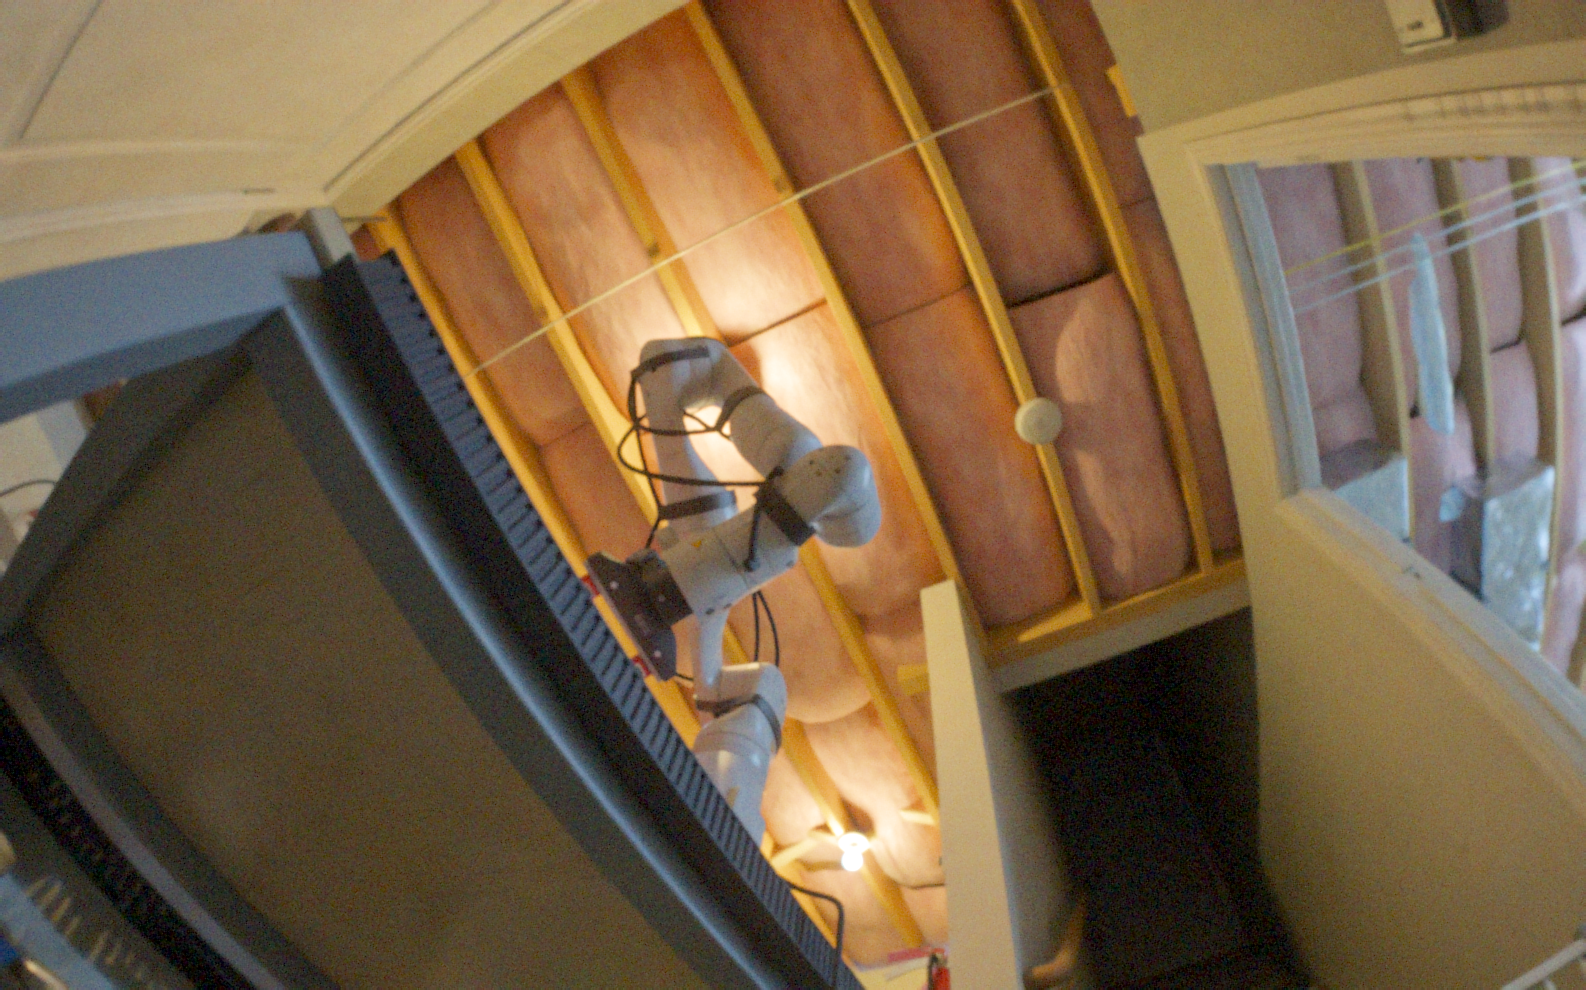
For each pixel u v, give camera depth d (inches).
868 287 75.63
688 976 23.73
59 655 23.40
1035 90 65.90
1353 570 48.88
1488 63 16.77
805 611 89.97
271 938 29.45
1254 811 103.27
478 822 21.36
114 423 14.64
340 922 27.34
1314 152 35.84
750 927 20.23
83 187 30.22
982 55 62.82
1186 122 49.16
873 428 80.95
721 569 23.30
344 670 19.32
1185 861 157.49
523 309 80.63
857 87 66.96
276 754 22.09
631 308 77.54
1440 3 16.24
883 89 68.40
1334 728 61.42
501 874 22.53
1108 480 76.98
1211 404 72.10
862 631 96.17
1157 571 80.44
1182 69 45.03
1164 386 71.35
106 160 29.87
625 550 93.80
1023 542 84.32
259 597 18.71
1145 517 77.96
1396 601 42.52
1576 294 55.62
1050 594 88.42
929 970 42.67
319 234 13.69
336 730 20.67
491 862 22.29
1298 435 57.24
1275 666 76.97
